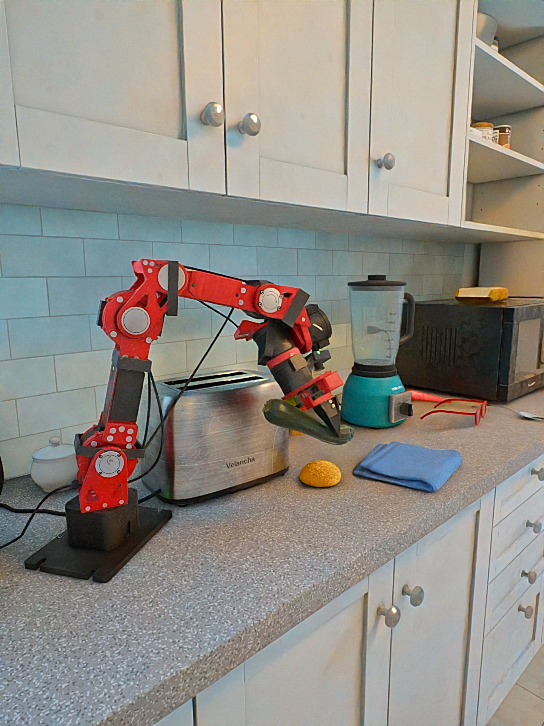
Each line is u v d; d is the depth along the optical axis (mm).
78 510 654
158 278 634
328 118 922
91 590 587
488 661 1175
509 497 1147
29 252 889
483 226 1398
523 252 1921
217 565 636
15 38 559
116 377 641
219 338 1211
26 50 568
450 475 897
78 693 441
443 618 982
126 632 517
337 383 694
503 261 1983
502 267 1989
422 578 895
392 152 1072
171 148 701
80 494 637
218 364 1219
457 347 1480
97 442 646
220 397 804
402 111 1078
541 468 1192
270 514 772
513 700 1466
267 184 831
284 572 620
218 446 810
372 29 967
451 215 1267
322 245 1423
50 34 583
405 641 864
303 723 697
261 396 853
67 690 445
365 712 799
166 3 676
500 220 1877
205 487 806
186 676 472
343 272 1504
